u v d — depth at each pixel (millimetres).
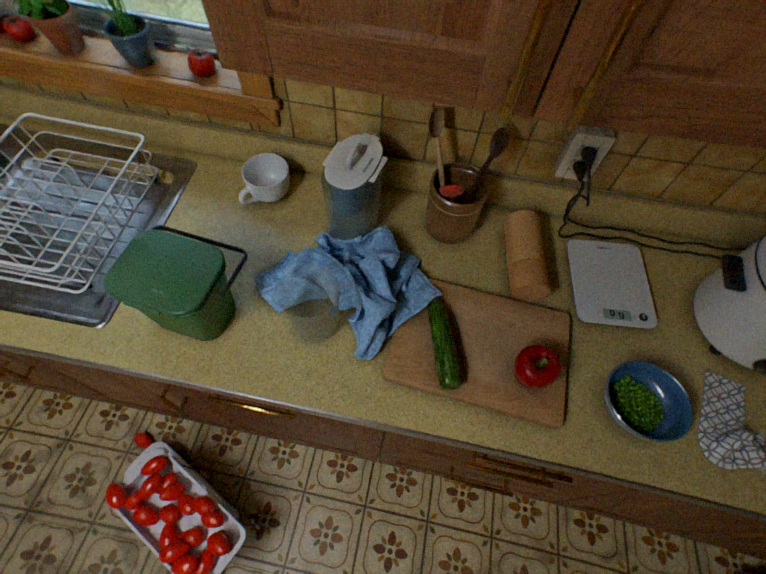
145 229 1061
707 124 502
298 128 1070
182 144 1175
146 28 975
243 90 989
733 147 886
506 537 1556
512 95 468
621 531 1577
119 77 1029
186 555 1215
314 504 1591
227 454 1668
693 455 838
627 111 506
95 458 1655
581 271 1013
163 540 1249
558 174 972
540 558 1529
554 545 1549
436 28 476
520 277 939
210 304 826
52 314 945
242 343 925
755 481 820
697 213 1016
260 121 1056
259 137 1102
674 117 502
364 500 1601
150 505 1331
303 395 874
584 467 821
